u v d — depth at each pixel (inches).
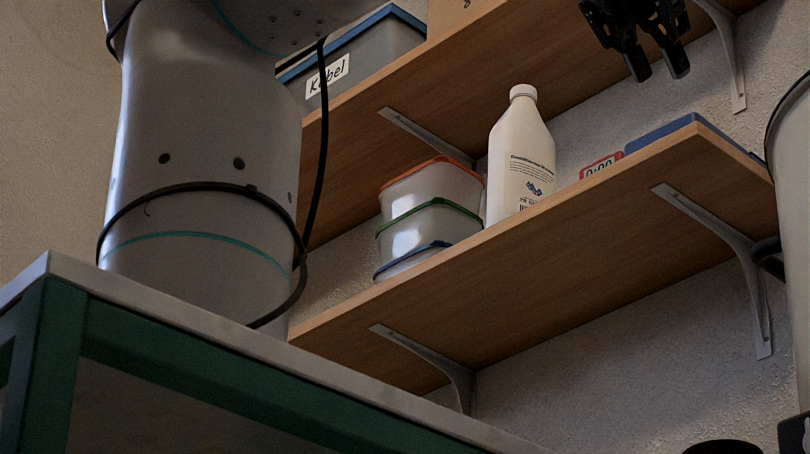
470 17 95.56
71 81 119.84
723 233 84.40
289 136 44.19
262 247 41.65
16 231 111.28
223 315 39.95
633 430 87.47
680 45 69.97
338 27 46.23
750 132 89.74
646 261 87.57
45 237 112.81
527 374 95.15
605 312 92.05
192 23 45.54
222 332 34.53
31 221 112.49
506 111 92.84
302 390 35.29
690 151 79.39
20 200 112.51
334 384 35.85
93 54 122.38
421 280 90.08
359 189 109.60
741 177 80.97
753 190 81.83
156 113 43.21
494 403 96.23
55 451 30.89
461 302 91.81
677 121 81.03
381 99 101.53
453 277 89.69
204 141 42.41
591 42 96.27
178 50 44.29
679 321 88.12
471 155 105.93
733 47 93.00
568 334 93.97
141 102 43.81
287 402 34.90
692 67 95.12
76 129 118.44
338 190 109.79
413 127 103.55
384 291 91.30
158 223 41.22
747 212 83.42
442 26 98.85
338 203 111.05
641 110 96.87
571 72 98.61
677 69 70.21
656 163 80.31
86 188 117.01
